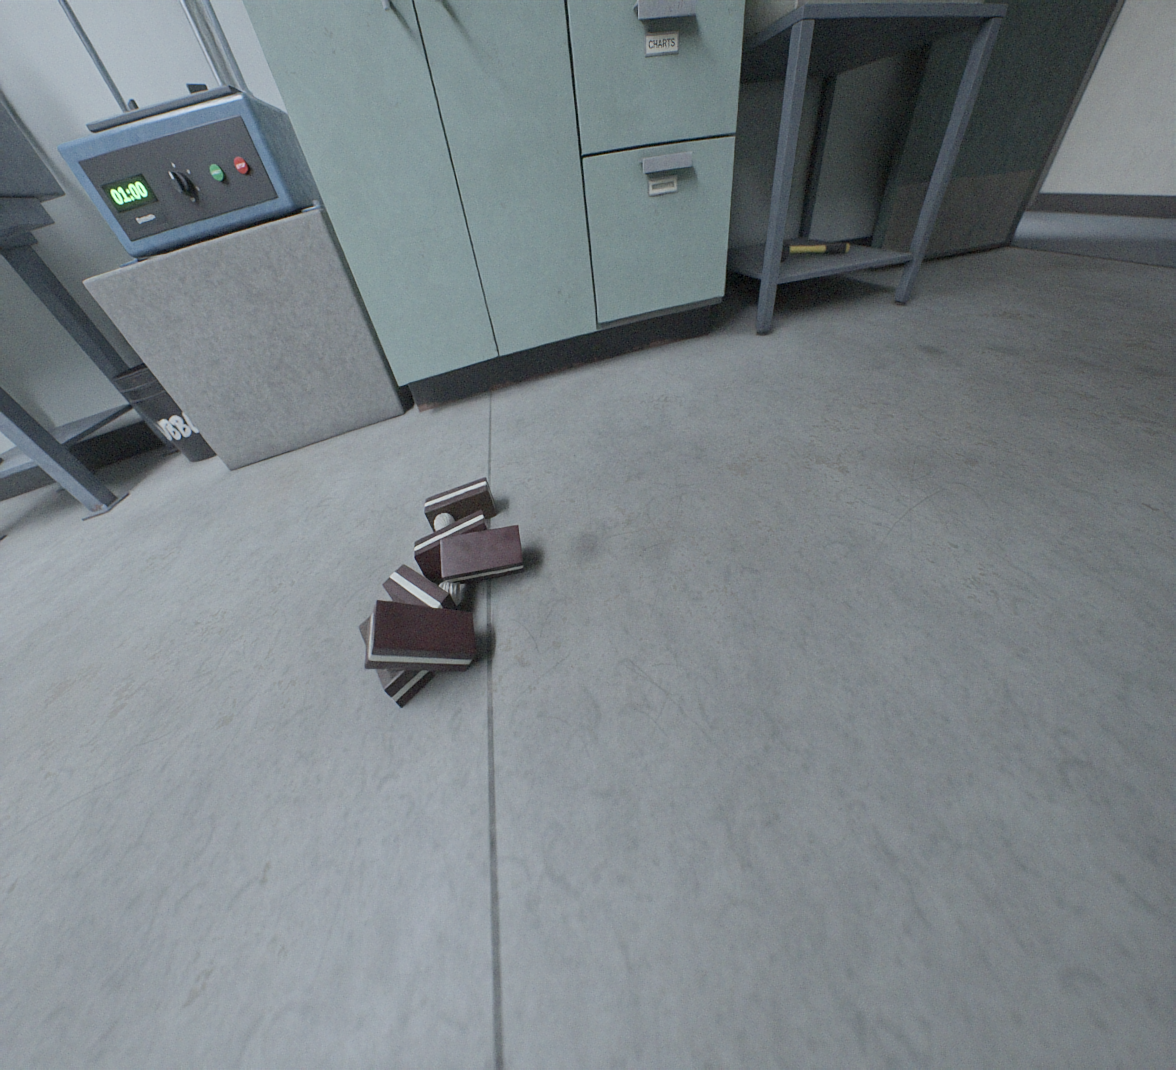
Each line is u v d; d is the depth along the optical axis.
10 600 0.697
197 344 0.793
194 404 0.857
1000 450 0.574
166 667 0.499
